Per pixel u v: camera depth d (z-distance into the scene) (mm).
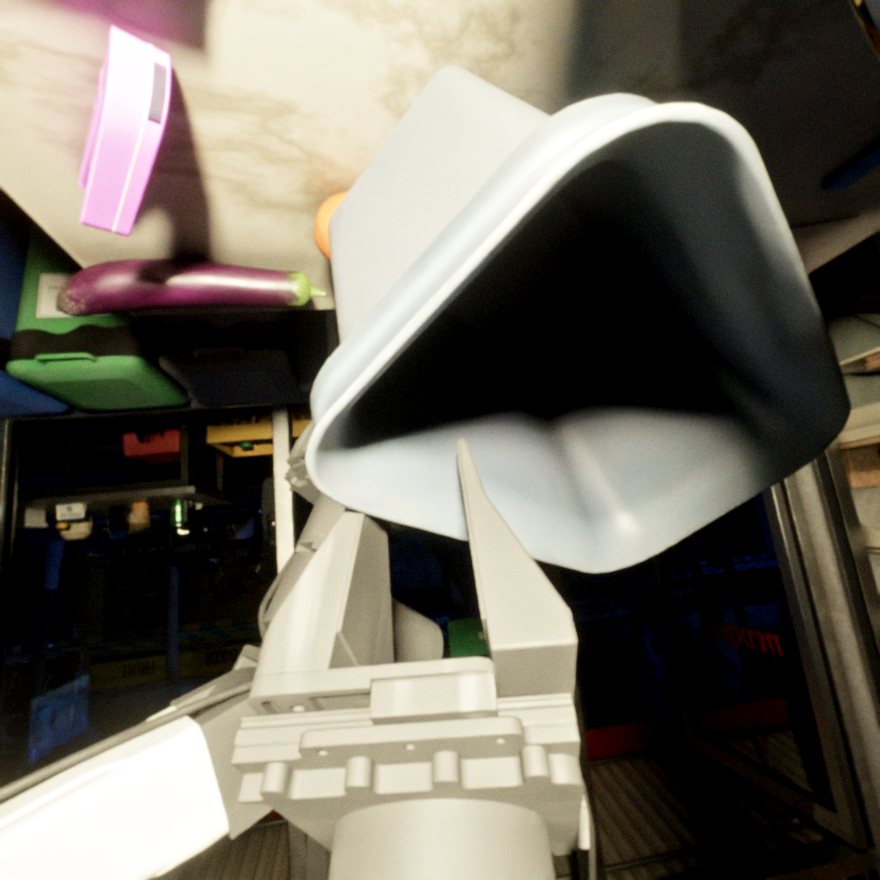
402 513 165
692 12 277
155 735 255
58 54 264
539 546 220
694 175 108
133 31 256
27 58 264
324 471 139
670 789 2929
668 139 96
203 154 339
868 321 2050
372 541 165
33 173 339
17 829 209
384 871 109
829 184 436
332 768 118
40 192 357
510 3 262
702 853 2457
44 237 1267
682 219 125
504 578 132
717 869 2359
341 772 118
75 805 220
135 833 228
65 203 370
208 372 1278
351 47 276
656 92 327
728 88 330
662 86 323
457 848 110
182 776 239
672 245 144
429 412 193
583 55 296
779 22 288
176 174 353
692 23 283
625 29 283
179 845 234
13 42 256
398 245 158
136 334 1239
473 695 113
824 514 1854
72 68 272
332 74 291
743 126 365
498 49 287
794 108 353
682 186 112
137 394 1381
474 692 113
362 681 117
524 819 120
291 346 1450
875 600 1728
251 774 120
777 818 2484
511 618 124
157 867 230
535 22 273
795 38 299
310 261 477
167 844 233
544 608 124
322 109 314
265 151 342
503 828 115
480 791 113
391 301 121
